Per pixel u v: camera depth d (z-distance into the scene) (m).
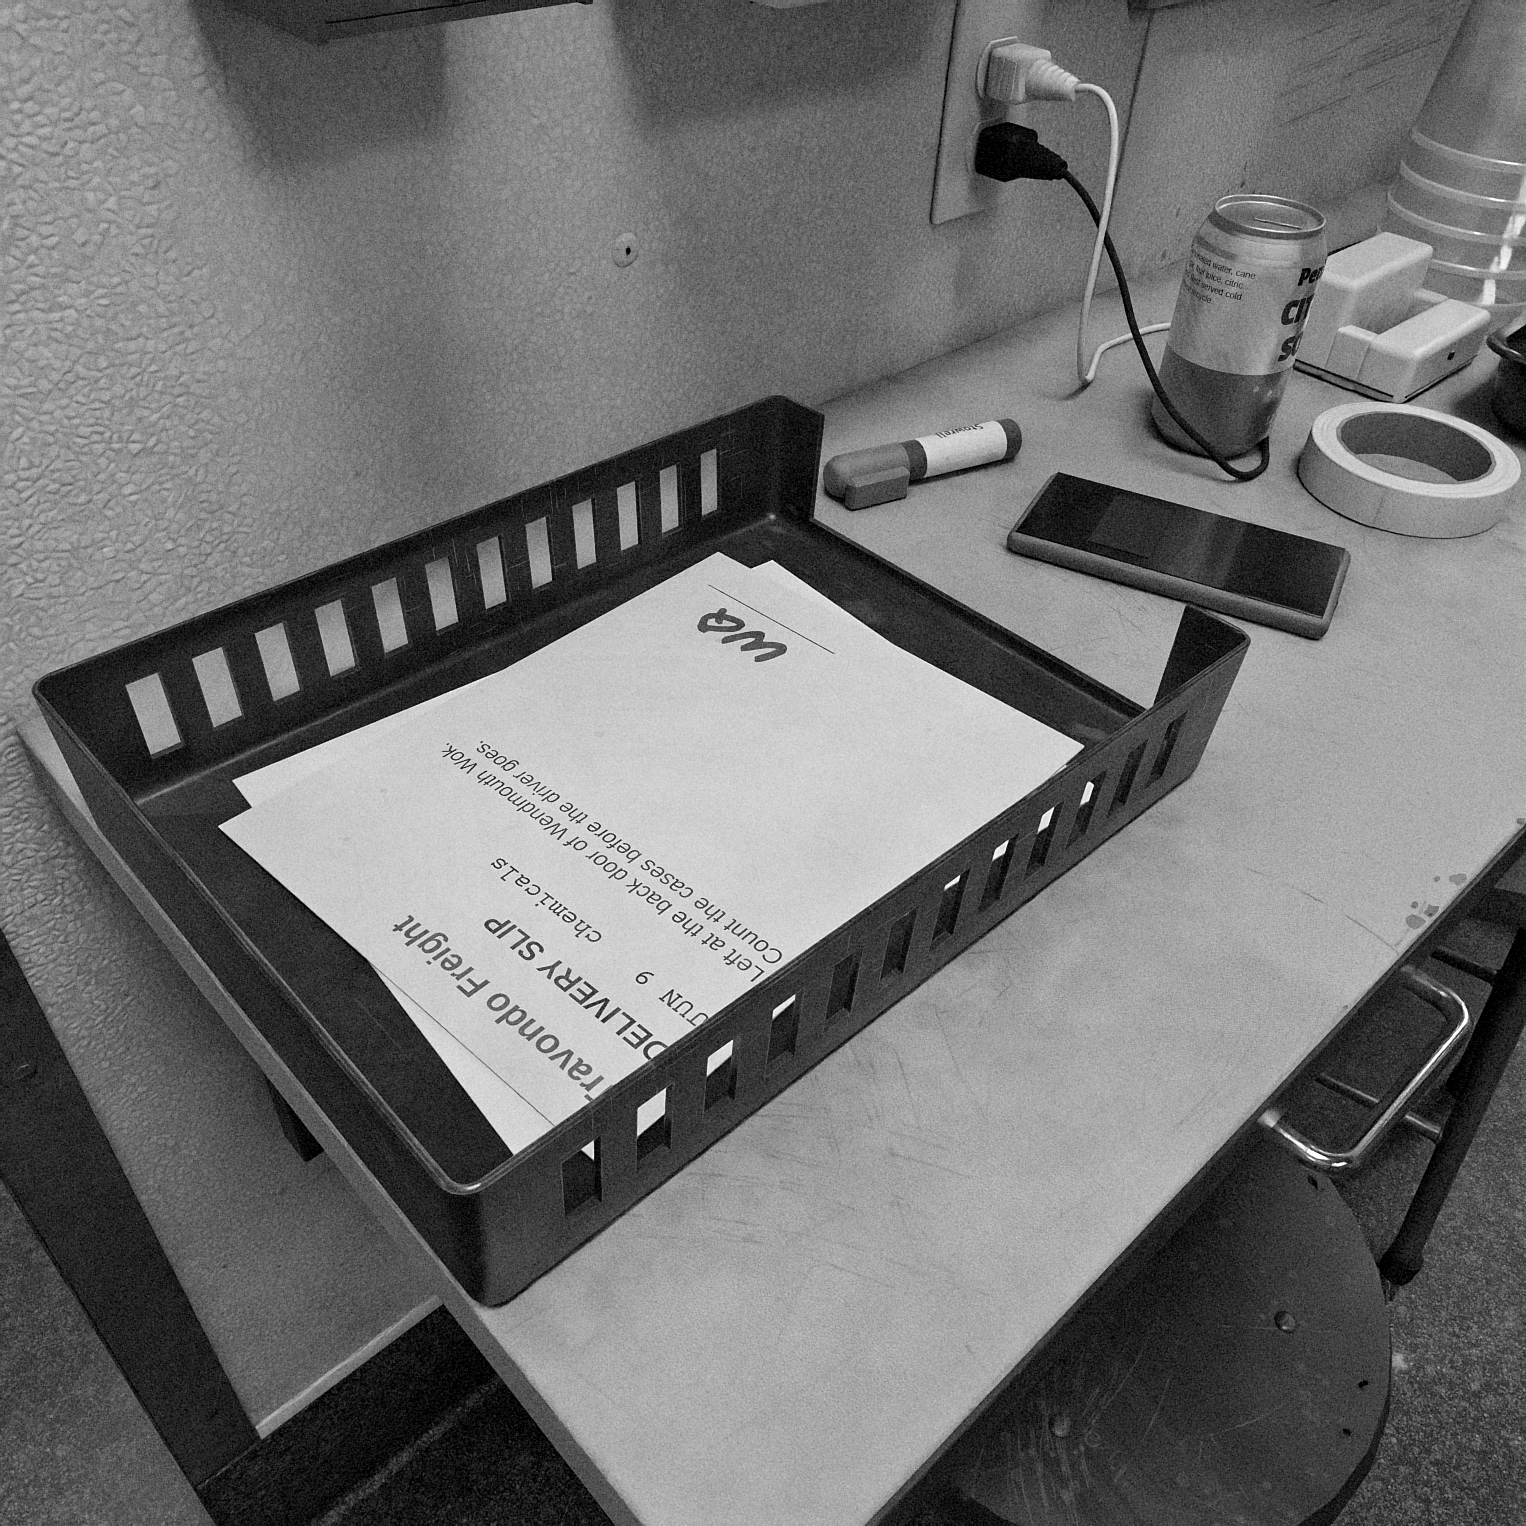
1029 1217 0.378
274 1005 0.363
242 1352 0.843
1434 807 0.517
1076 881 0.479
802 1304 0.356
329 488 0.564
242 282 0.494
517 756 0.508
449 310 0.560
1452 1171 1.101
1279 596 0.604
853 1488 0.321
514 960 0.433
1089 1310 0.371
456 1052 0.406
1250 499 0.693
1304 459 0.707
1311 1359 0.657
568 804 0.490
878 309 0.752
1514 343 0.756
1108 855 0.490
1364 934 0.465
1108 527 0.643
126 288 0.466
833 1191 0.381
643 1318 0.351
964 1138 0.396
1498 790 0.526
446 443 0.594
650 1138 0.387
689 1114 0.365
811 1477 0.323
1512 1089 1.348
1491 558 0.659
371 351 0.545
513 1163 0.311
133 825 0.402
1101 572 0.626
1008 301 0.834
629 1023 0.416
